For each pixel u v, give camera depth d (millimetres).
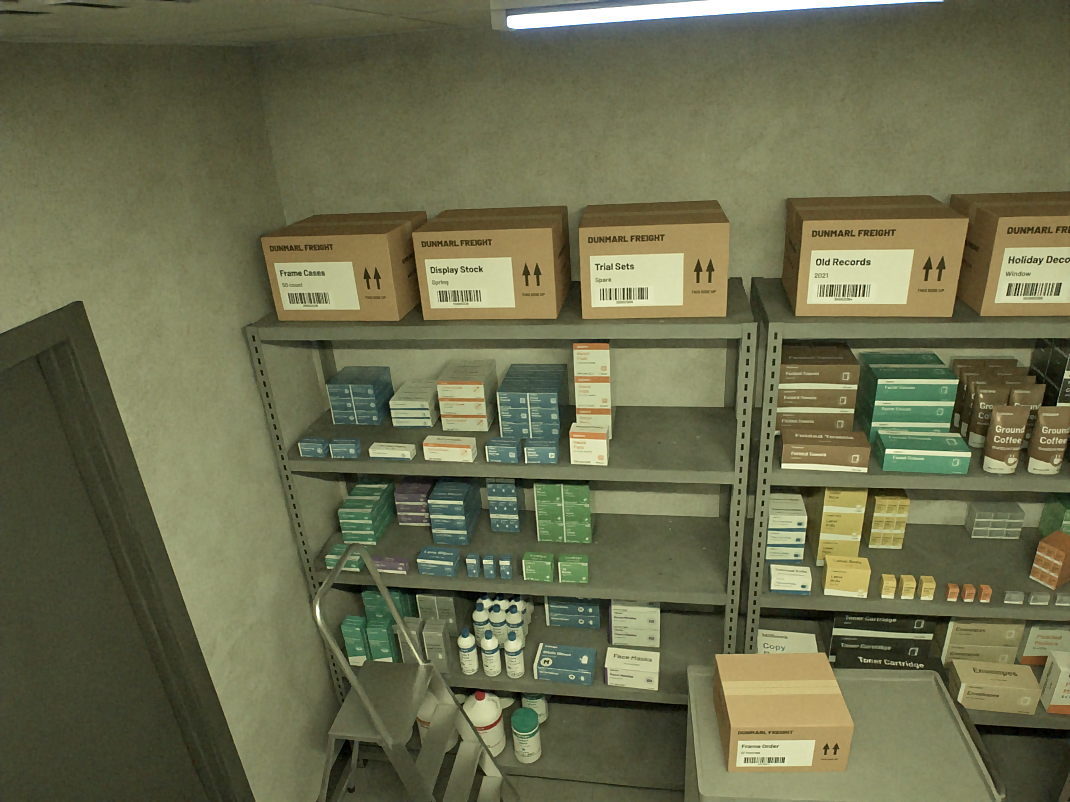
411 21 1779
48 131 1512
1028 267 1800
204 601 2062
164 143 1875
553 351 2540
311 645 2701
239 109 2208
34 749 1572
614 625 2728
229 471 2182
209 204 2069
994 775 1915
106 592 1789
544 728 2983
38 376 1586
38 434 1587
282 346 2482
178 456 1948
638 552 2541
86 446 1675
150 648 1932
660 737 2906
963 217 1779
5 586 1504
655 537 2614
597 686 2586
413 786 2204
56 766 1631
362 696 2081
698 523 2676
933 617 2466
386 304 2119
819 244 1865
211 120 2071
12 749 1516
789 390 2232
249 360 2283
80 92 1595
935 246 1811
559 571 2400
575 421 2484
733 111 2123
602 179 2266
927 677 2183
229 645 2183
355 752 2727
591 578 2429
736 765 1934
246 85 2242
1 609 1494
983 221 1852
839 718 1872
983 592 2181
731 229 2268
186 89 1958
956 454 2004
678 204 2155
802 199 2113
